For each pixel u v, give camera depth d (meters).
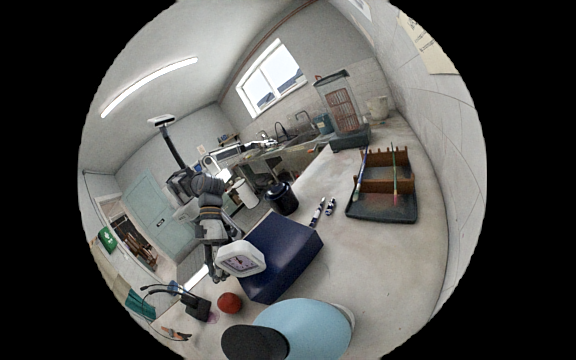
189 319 0.127
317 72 1.086
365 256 0.187
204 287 0.264
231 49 1.090
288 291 0.199
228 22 0.509
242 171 2.760
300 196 0.498
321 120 1.025
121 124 0.566
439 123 0.108
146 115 1.026
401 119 0.577
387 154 0.327
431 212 0.137
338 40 0.654
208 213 0.254
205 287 0.263
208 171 0.867
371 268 0.158
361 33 0.407
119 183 1.031
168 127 1.900
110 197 0.610
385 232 0.199
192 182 0.330
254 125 2.415
